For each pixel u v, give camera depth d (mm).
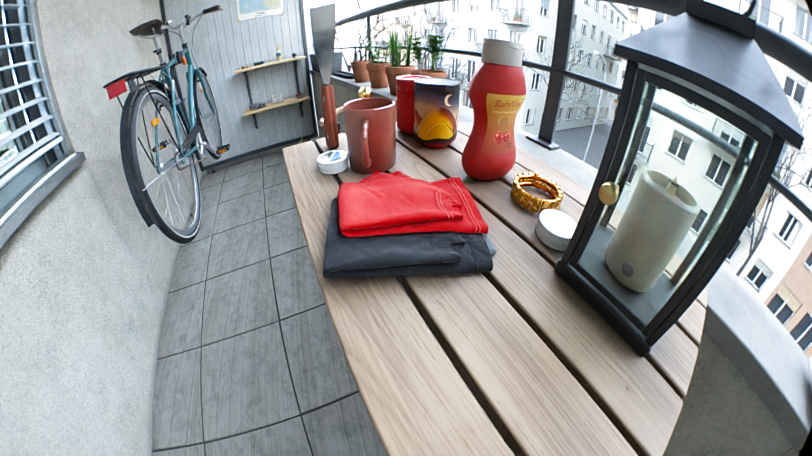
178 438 560
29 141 302
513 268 223
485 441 118
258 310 1040
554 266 226
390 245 227
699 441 132
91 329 455
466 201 288
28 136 294
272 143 2377
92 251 555
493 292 204
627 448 86
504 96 269
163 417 602
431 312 195
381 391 148
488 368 155
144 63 1062
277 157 2361
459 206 272
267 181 1983
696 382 168
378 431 129
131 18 825
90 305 483
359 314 196
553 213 256
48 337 264
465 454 113
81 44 451
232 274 1204
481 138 310
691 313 141
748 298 133
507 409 131
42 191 311
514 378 146
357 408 740
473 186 338
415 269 214
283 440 638
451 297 204
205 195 1875
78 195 510
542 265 222
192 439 573
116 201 763
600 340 153
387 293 211
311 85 2254
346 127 352
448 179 329
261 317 1012
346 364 865
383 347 173
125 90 498
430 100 384
